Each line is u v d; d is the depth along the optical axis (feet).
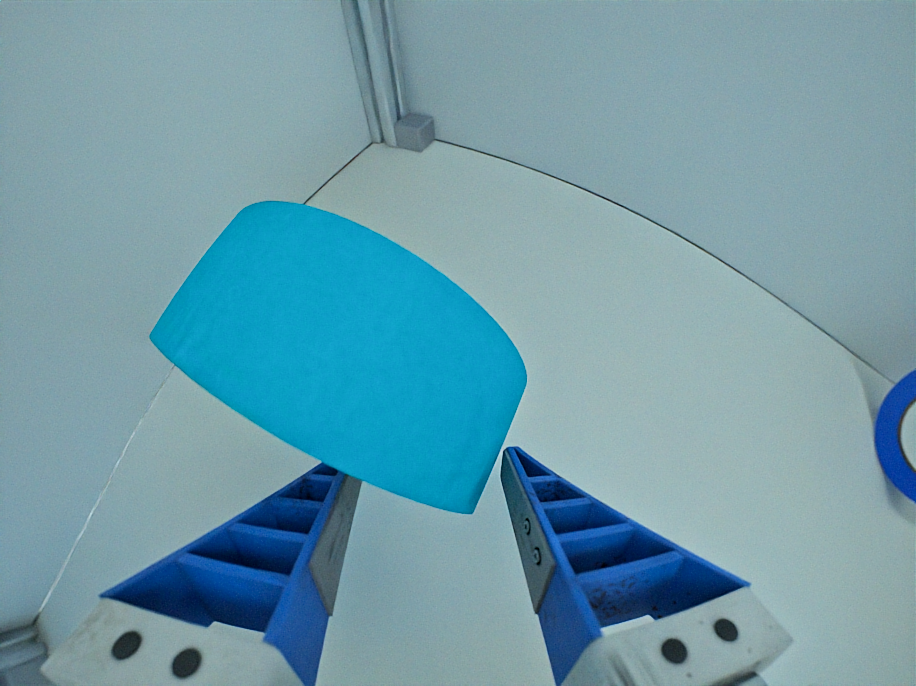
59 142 0.258
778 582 0.430
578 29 0.474
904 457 0.437
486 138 0.860
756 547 0.468
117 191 0.373
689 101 0.482
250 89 0.499
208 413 0.608
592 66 0.533
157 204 0.458
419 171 0.878
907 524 0.427
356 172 0.889
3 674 0.262
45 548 0.391
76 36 0.211
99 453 0.497
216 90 0.437
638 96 0.539
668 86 0.482
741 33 0.324
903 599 0.360
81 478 0.460
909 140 0.267
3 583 0.312
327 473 0.290
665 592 0.176
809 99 0.334
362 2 0.511
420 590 0.484
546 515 0.240
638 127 0.603
